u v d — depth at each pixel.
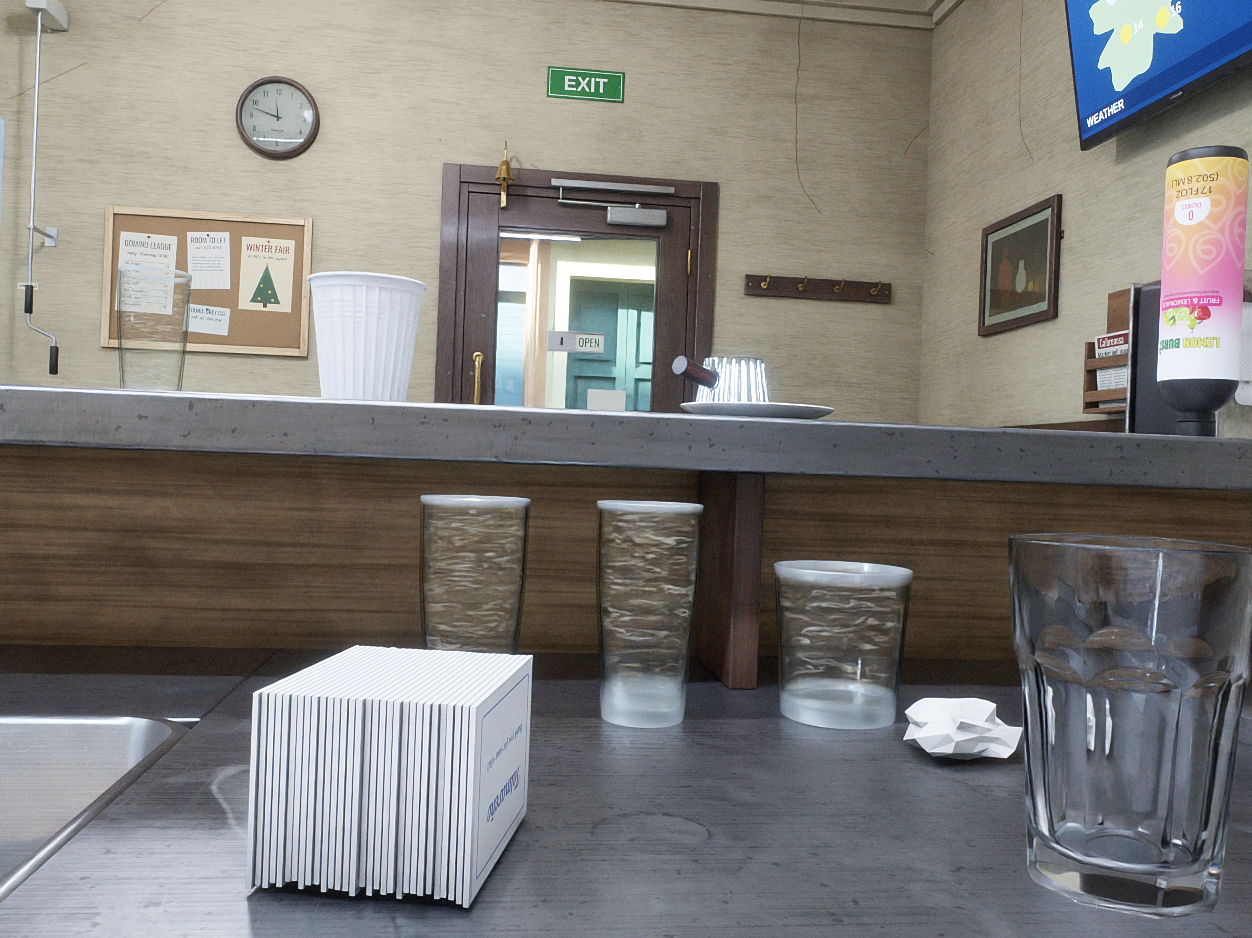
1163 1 2.548
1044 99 3.388
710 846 0.412
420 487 0.808
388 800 0.347
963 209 3.951
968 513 0.862
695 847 0.410
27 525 0.774
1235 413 0.855
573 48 4.119
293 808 0.352
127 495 0.782
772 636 0.843
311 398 0.625
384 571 0.805
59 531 0.777
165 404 0.613
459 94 4.067
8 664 0.700
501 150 4.088
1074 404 3.147
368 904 0.347
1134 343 0.932
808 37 4.233
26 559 0.774
